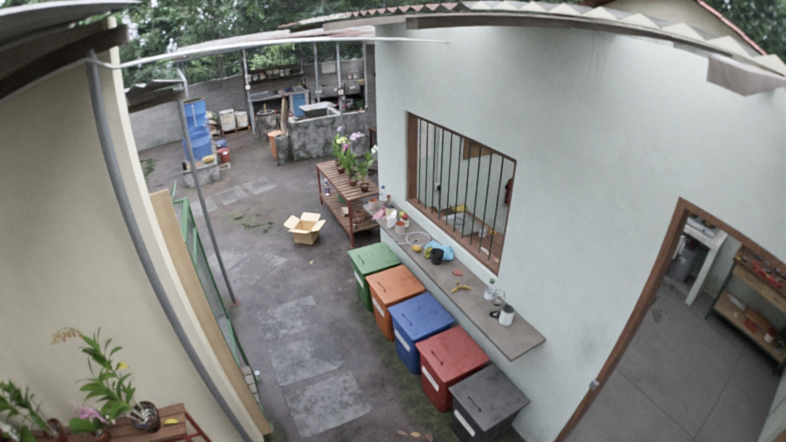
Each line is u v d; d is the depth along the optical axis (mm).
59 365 1183
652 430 2136
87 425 1144
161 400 1606
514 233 1965
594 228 1459
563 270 1688
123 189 1043
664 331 3041
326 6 12559
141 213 1188
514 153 1802
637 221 1246
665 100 996
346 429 2420
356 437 2364
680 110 953
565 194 1567
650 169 1138
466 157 3723
